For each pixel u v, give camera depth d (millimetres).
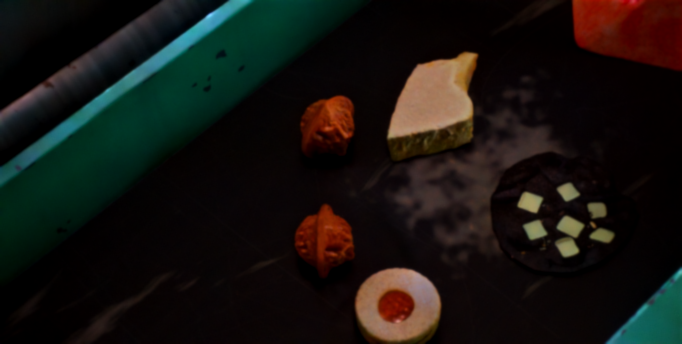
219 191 832
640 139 832
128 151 821
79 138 779
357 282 787
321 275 770
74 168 792
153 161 847
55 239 820
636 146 829
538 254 782
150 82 797
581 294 771
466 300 774
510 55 879
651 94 852
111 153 810
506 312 768
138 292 794
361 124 855
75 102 1078
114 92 787
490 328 762
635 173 817
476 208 811
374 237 804
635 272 777
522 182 812
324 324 772
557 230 790
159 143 840
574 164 819
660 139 831
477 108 855
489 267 786
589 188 806
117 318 784
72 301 793
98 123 783
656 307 690
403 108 820
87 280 801
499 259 789
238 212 822
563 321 762
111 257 809
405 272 768
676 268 776
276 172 837
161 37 1114
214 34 815
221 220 819
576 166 817
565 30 888
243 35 838
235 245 808
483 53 882
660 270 776
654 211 800
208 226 817
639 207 803
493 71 872
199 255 806
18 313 791
